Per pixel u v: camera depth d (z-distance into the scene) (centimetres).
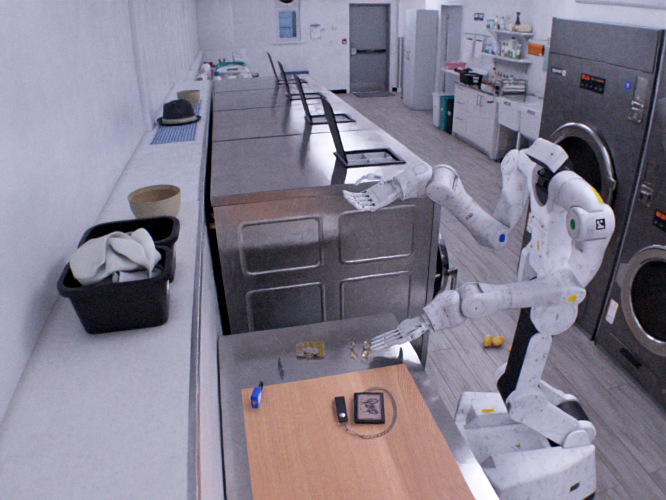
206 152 220.5
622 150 260.1
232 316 192.7
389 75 1156.5
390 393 133.8
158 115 302.5
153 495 64.6
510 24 635.2
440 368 290.4
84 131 147.4
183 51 569.6
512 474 177.3
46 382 84.8
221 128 261.5
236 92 370.6
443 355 301.1
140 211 137.4
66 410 78.7
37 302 99.4
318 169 193.2
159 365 90.2
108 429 75.4
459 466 111.8
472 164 646.0
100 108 169.1
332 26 1072.6
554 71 309.1
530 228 365.4
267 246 182.2
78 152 139.8
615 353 283.7
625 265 263.6
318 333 160.2
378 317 167.7
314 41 1082.9
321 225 182.9
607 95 264.6
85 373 87.5
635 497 200.5
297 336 158.8
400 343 139.5
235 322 194.3
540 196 148.1
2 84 88.6
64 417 77.2
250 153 215.7
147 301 96.7
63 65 128.6
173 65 441.4
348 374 141.9
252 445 118.4
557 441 187.9
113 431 75.1
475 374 284.6
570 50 288.9
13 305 87.4
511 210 163.4
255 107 312.2
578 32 278.1
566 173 134.9
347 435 121.3
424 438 119.7
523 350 170.1
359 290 200.5
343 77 1136.0
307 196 176.4
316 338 157.8
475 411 208.2
